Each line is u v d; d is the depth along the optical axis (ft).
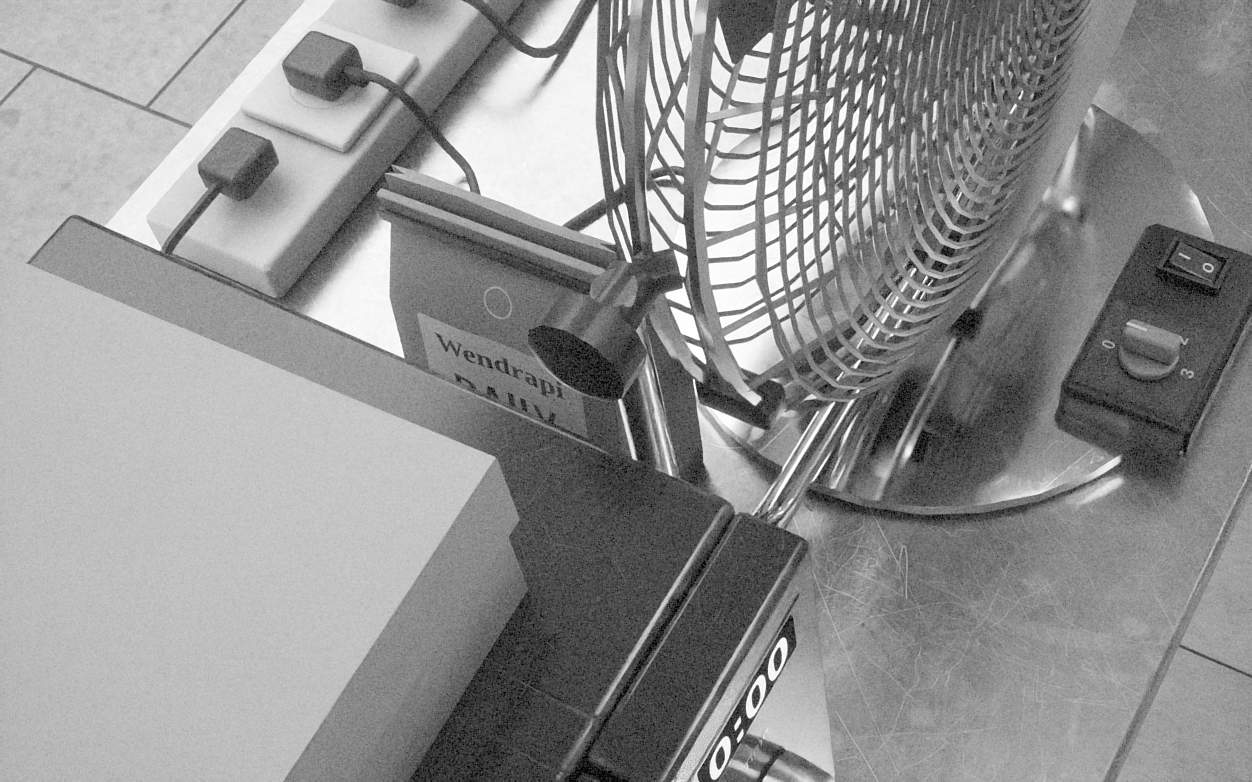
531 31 3.982
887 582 3.110
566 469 2.254
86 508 1.967
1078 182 3.448
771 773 2.360
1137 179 3.442
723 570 2.151
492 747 2.057
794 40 1.971
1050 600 3.050
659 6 2.365
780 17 1.942
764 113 2.006
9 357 2.102
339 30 3.860
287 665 1.825
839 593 3.110
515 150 3.789
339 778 1.859
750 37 2.257
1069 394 3.113
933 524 3.161
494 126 3.836
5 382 2.082
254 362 2.049
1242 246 3.403
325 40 3.732
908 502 3.131
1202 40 3.704
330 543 1.900
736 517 2.192
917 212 2.822
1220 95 3.616
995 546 3.120
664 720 2.054
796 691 2.355
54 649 1.873
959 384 3.227
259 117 3.765
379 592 1.859
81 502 1.973
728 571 2.150
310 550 1.898
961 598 3.074
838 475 3.176
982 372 3.234
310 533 1.910
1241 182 3.488
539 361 2.209
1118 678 2.956
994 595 3.069
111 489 1.977
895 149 2.228
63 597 1.907
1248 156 3.521
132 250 2.558
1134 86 3.660
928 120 2.266
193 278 2.513
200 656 1.845
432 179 2.777
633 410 2.353
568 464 2.257
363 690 1.841
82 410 2.044
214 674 1.831
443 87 3.866
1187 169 3.523
